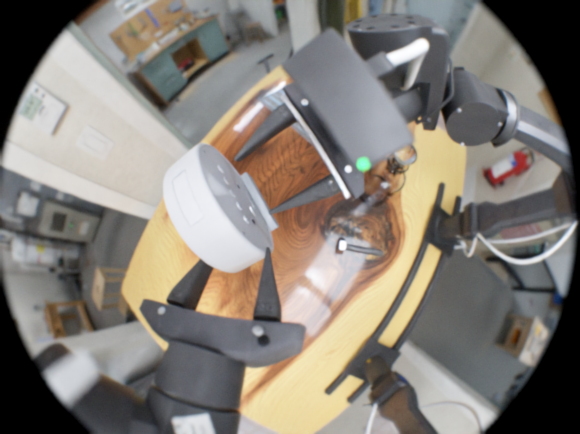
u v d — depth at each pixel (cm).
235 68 211.0
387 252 41.5
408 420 11.0
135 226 165.1
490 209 20.2
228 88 196.5
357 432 45.5
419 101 10.1
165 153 52.8
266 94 61.2
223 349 7.2
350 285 41.1
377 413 49.6
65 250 130.1
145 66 134.0
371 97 5.3
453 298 100.9
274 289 11.9
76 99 15.6
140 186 49.8
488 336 76.6
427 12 117.3
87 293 159.5
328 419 30.3
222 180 15.8
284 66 6.1
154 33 123.6
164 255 50.7
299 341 8.1
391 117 5.4
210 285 46.1
